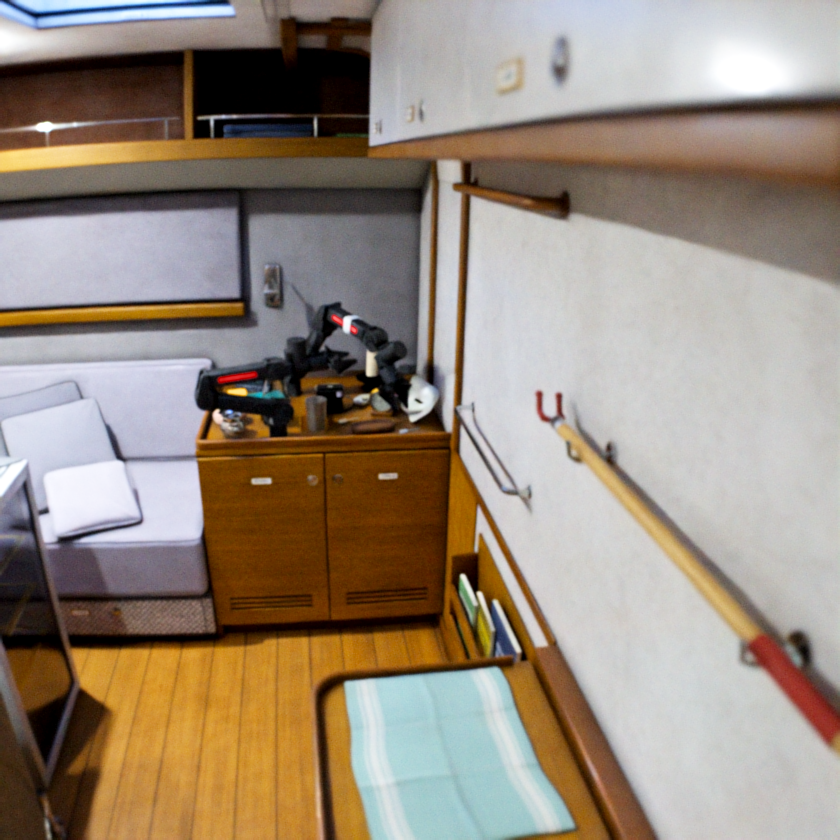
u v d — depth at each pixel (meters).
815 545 0.618
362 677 1.287
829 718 0.514
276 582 2.428
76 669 2.143
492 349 1.799
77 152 2.204
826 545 0.602
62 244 2.556
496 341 1.758
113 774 1.837
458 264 2.156
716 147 0.281
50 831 1.423
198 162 2.381
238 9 1.576
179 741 1.995
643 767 0.970
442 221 2.377
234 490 2.284
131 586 2.299
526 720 1.192
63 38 1.774
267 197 2.682
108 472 2.405
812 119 0.219
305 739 2.048
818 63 0.215
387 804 1.006
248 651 2.435
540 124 0.522
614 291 1.065
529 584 1.540
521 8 0.537
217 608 2.428
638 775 0.985
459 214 2.114
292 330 2.881
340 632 2.569
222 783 1.855
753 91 0.256
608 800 0.980
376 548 2.443
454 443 2.219
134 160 2.250
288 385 2.727
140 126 2.519
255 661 2.386
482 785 1.046
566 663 1.298
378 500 2.380
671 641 0.903
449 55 0.820
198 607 2.378
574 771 1.075
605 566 1.128
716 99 0.284
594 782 1.030
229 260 2.698
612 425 1.093
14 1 1.431
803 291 0.627
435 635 2.570
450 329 2.311
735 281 0.743
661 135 0.328
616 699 1.076
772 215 0.666
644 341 0.974
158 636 2.454
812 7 0.212
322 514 2.365
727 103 0.287
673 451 0.902
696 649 0.837
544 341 1.401
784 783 0.639
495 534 1.794
